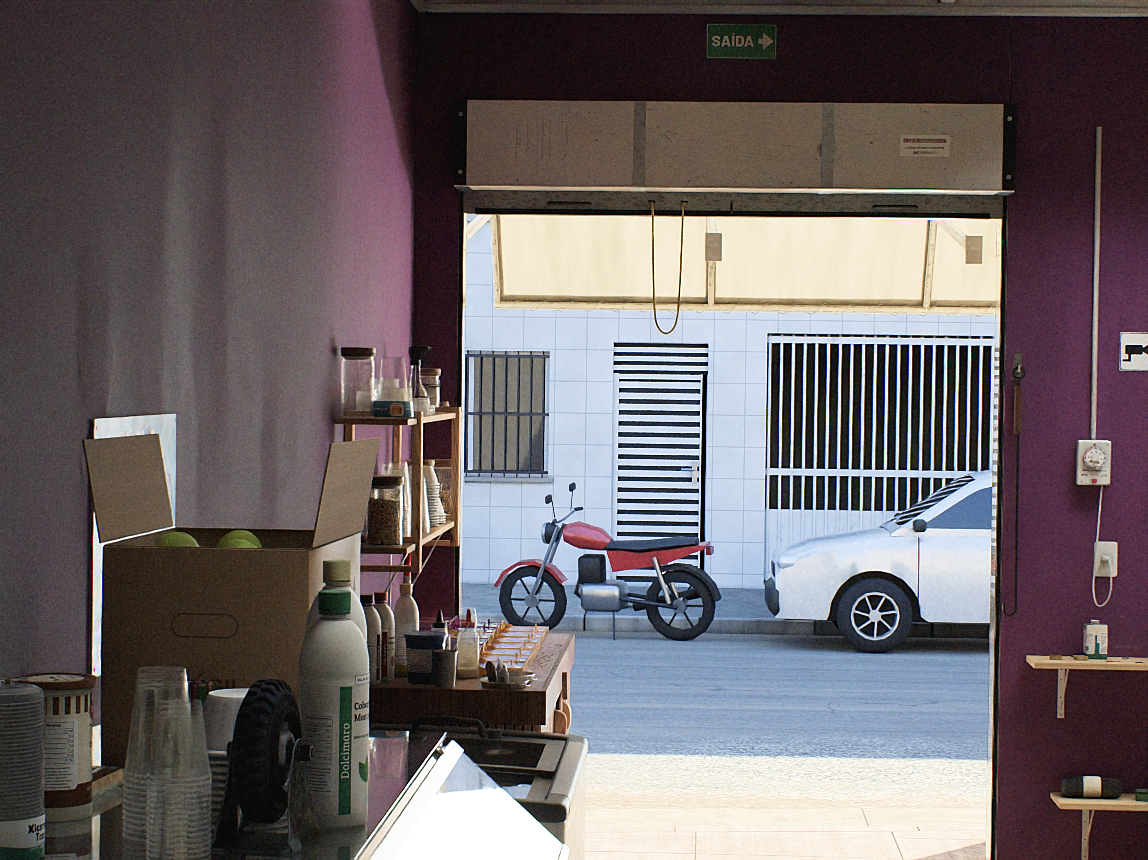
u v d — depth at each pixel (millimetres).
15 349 3421
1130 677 8064
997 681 8091
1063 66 8030
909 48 8054
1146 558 8053
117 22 3986
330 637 2772
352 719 2774
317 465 6142
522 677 6635
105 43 3908
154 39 4255
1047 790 8087
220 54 4836
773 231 9882
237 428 5072
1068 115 8033
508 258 10036
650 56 8098
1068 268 8044
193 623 3141
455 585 8175
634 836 9597
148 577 3146
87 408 3828
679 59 8093
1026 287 8052
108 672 3153
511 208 8158
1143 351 8036
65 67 3666
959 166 7817
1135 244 8031
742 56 8080
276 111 5478
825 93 8071
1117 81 8022
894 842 9546
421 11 8106
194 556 3141
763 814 10148
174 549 3143
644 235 9924
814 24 8068
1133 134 8023
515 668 6768
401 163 7757
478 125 7892
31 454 3511
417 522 6595
